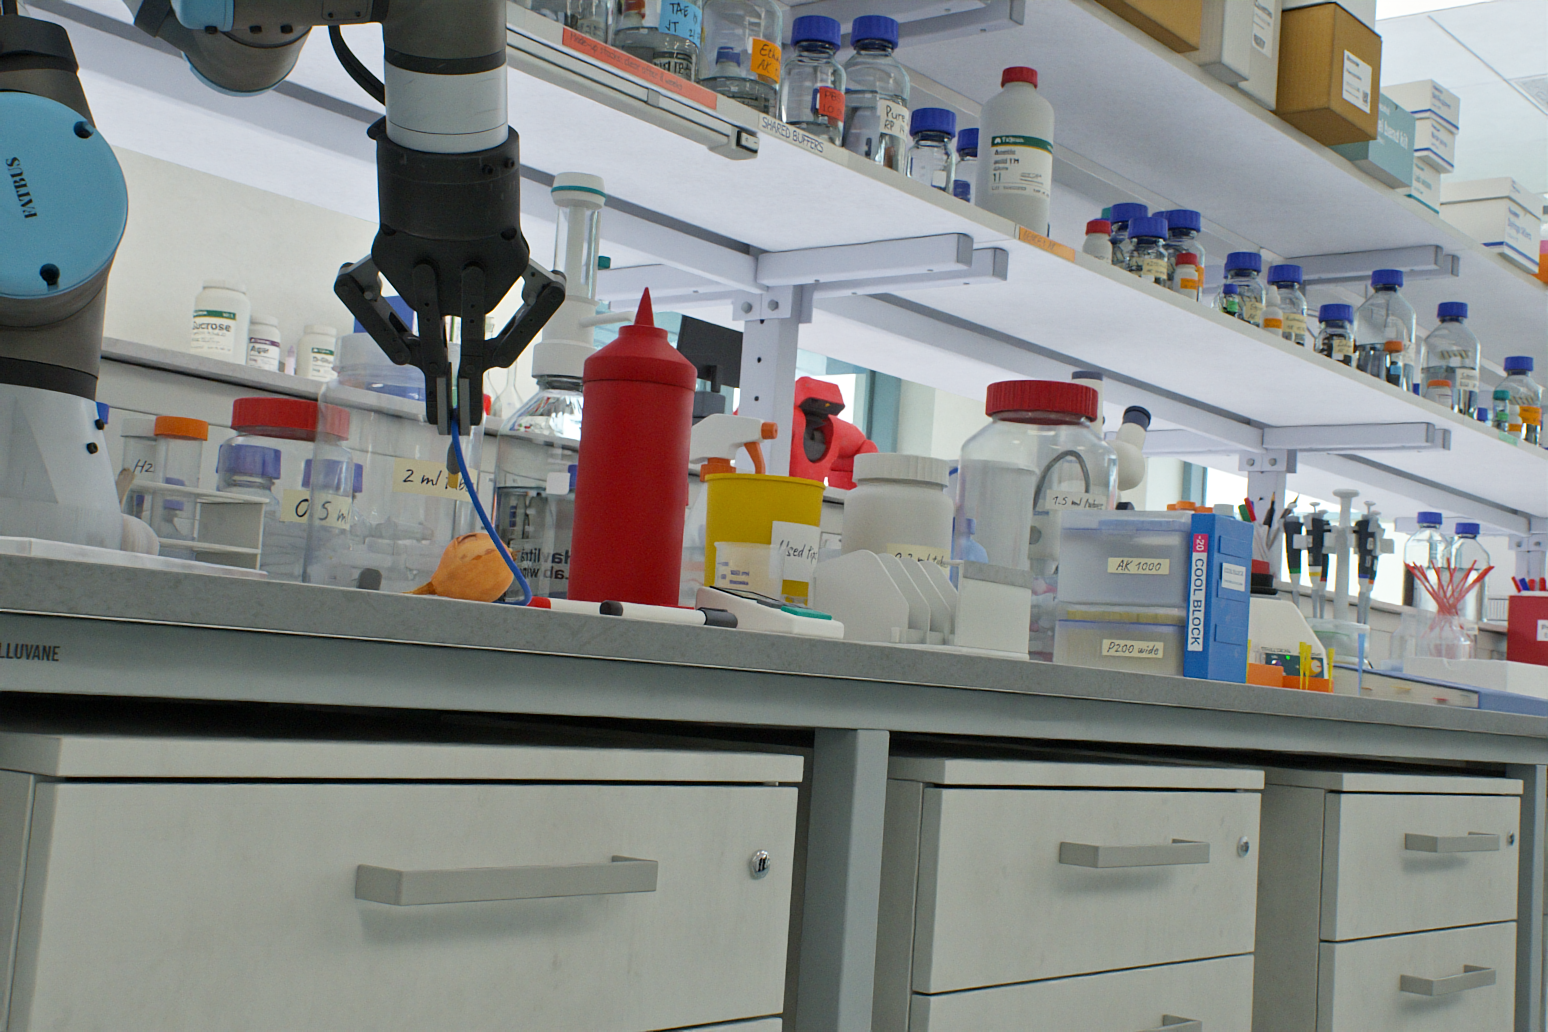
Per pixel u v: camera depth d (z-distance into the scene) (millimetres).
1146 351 3002
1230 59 2707
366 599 1015
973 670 1464
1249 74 2754
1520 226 3689
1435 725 2194
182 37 1051
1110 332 2872
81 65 1774
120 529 1049
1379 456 3970
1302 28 2892
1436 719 2197
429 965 1092
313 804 1030
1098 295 2624
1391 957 2178
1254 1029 2104
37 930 913
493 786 1129
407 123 1022
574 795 1180
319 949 1034
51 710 1262
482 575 1163
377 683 1060
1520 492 4386
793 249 2477
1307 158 3043
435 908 1095
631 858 1195
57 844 917
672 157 2086
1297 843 2096
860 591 1566
